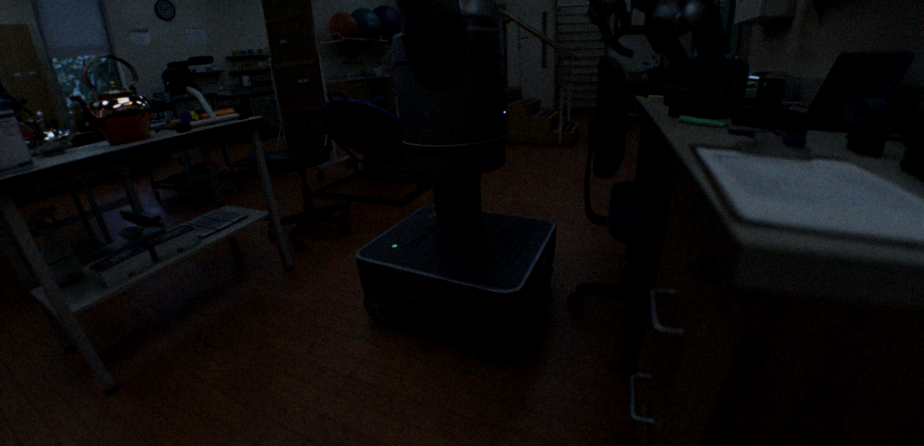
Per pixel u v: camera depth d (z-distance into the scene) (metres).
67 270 1.034
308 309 1.395
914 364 0.205
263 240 2.027
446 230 1.217
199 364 1.103
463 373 1.069
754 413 0.271
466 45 0.905
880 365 0.216
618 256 1.671
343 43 5.422
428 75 0.916
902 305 0.197
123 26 4.196
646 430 0.547
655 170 1.450
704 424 0.299
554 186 2.676
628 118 5.741
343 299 1.454
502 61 1.024
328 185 2.855
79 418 0.868
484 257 1.160
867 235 0.216
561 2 5.820
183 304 1.432
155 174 4.011
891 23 0.658
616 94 0.849
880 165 0.395
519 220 1.421
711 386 0.299
